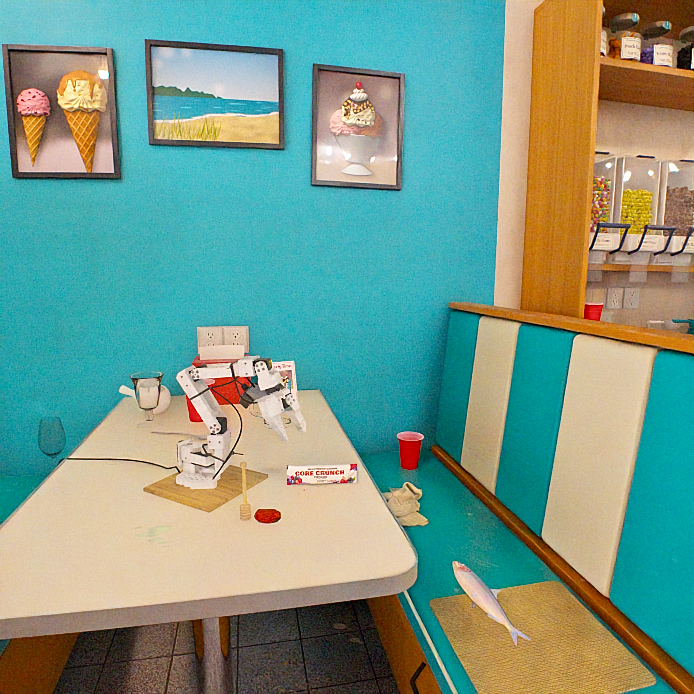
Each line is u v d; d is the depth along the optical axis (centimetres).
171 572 71.5
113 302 167.2
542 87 178.6
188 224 168.4
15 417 166.1
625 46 167.3
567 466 116.1
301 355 183.8
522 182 191.5
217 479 102.0
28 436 168.0
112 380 171.1
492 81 182.8
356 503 94.1
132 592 66.7
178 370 175.3
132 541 79.6
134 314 169.3
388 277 186.2
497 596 104.4
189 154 165.0
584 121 156.8
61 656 133.4
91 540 79.6
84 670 141.3
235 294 175.4
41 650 121.0
